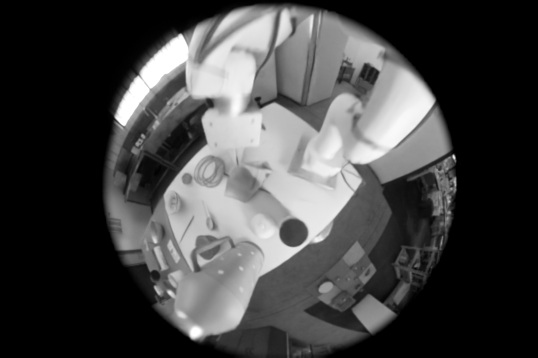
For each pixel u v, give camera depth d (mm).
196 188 394
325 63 755
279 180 394
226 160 426
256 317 610
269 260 312
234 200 376
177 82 505
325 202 365
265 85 1205
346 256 874
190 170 423
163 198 384
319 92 1357
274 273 873
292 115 495
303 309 665
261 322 566
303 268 882
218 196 382
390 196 1044
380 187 1097
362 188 1108
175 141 1153
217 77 69
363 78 1575
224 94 110
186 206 370
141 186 868
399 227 872
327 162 311
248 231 344
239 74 90
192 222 349
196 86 65
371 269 749
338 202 363
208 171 415
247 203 372
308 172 383
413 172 494
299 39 421
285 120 483
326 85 1258
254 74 111
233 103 130
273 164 413
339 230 985
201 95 86
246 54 69
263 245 329
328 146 255
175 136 1185
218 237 335
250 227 348
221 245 326
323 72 927
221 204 373
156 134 585
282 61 916
